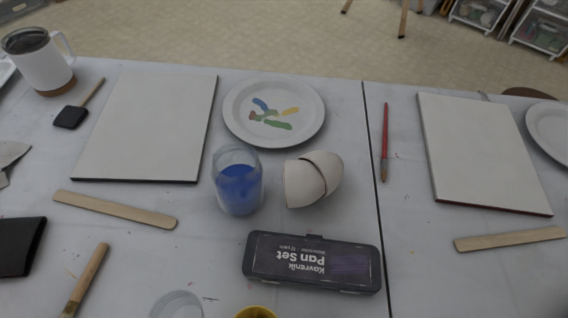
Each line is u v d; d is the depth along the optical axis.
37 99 0.648
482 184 0.580
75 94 0.663
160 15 2.176
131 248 0.475
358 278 0.447
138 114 0.626
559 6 2.166
